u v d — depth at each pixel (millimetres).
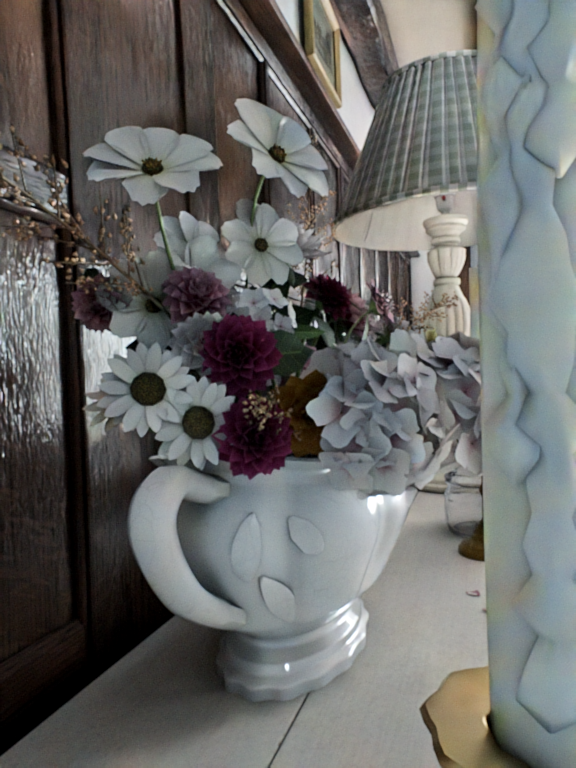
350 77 1799
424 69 1007
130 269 349
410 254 2858
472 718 106
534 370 88
